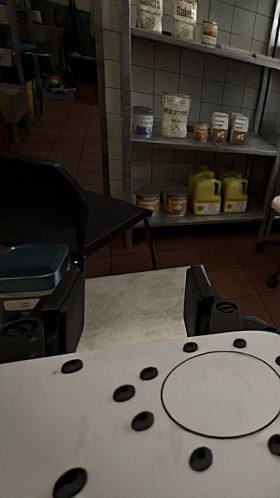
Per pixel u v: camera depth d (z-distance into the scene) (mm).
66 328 107
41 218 987
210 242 2055
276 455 54
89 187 2352
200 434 55
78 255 1030
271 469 51
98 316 368
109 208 1320
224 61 1969
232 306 129
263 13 1932
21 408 58
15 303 294
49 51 5194
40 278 289
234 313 120
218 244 2055
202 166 2038
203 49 1455
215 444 54
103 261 1664
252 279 1810
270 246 2179
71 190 944
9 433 52
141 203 1787
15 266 294
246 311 1572
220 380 71
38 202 979
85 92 5234
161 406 61
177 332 373
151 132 1634
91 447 51
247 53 1618
